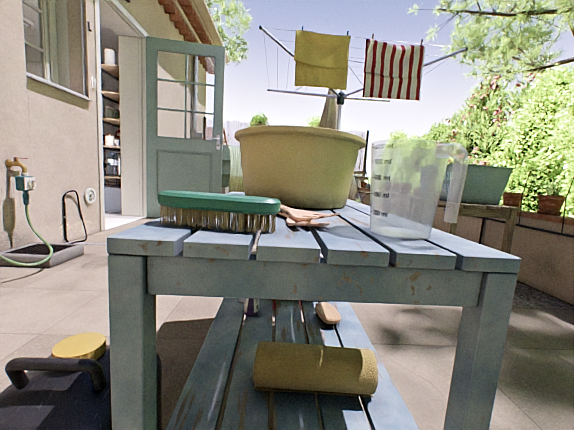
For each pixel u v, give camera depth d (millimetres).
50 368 433
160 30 3780
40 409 430
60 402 439
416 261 347
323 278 352
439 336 1246
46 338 1044
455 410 403
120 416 354
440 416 813
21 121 1835
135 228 373
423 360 1068
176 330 1153
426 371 1006
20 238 1878
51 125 2077
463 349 394
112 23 3092
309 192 701
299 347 596
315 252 338
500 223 2289
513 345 1214
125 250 325
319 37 2006
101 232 2692
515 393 927
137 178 3611
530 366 1076
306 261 339
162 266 338
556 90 2665
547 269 1875
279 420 526
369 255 343
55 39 2360
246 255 334
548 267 1869
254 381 565
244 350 727
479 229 2520
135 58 3409
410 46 2061
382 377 661
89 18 2410
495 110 3341
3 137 1722
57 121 2131
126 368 345
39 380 462
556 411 862
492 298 361
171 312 1295
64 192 2243
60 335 1068
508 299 362
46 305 1280
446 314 1465
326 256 345
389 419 545
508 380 988
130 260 327
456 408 401
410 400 866
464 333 394
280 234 398
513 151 2837
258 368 561
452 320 1403
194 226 402
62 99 2167
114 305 333
